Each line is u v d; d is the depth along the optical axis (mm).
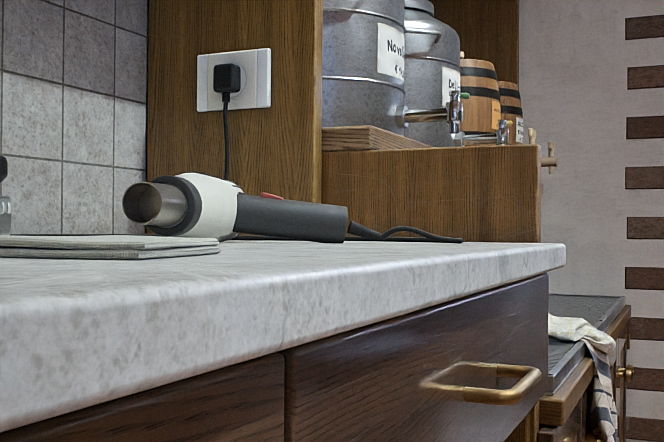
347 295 337
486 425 638
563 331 1338
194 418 257
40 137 1002
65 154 1042
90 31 1085
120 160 1145
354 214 1082
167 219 695
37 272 269
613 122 2317
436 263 459
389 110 1233
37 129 997
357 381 385
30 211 987
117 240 393
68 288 201
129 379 205
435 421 506
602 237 2328
